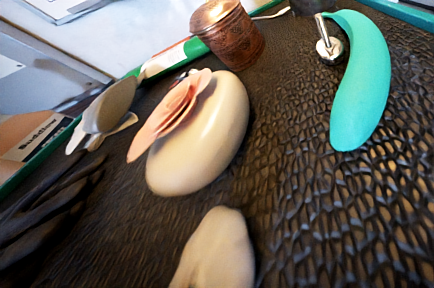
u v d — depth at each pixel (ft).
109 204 0.423
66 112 1.204
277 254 0.243
